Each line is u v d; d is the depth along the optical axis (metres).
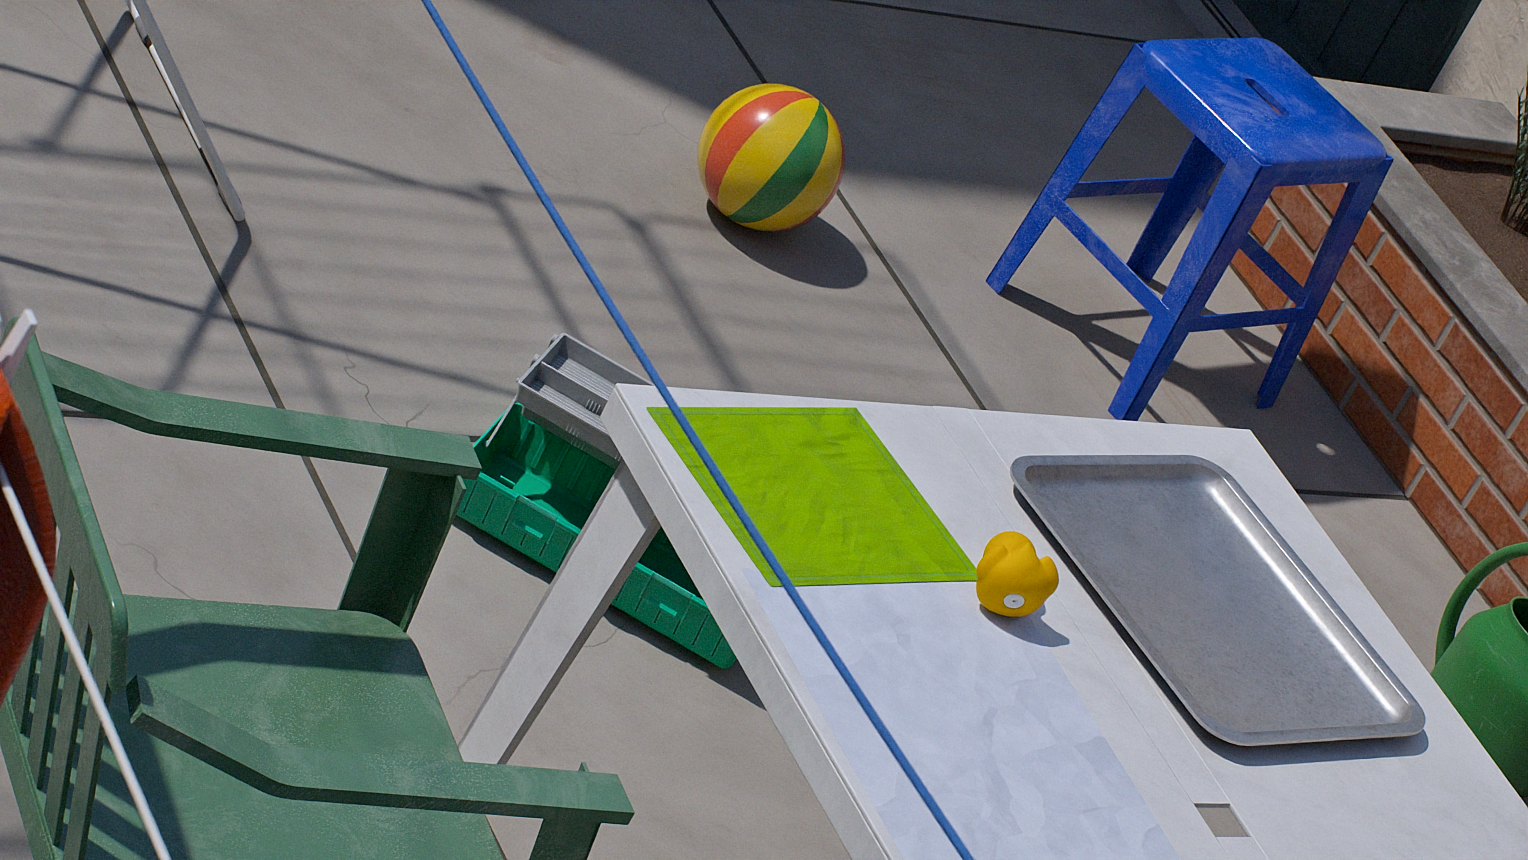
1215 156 5.998
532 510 4.849
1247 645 4.010
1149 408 5.825
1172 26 6.916
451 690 4.642
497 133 5.697
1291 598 4.116
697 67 6.098
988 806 3.620
